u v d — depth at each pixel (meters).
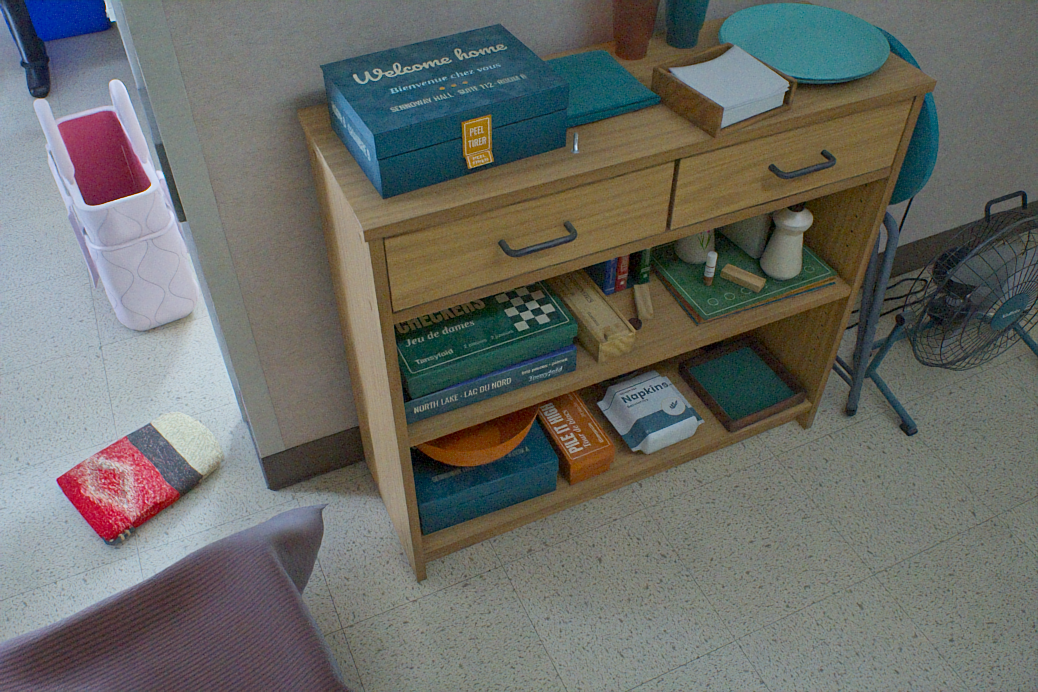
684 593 1.613
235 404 1.941
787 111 1.264
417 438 1.371
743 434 1.792
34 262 2.292
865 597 1.605
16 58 3.106
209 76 1.200
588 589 1.620
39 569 1.647
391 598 1.607
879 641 1.544
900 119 1.370
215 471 1.811
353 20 1.235
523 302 1.440
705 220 1.333
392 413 1.312
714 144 1.221
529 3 1.333
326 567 1.652
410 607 1.594
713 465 1.821
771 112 1.247
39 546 1.682
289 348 1.566
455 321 1.408
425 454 1.626
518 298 1.447
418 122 1.067
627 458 1.735
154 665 1.304
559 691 1.483
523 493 1.646
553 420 1.710
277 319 1.514
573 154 1.184
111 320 2.134
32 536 1.698
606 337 1.449
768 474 1.804
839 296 1.617
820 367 1.772
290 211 1.389
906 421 1.869
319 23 1.217
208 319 2.136
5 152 2.669
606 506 1.750
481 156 1.134
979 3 1.743
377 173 1.094
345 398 1.704
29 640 1.301
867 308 1.699
